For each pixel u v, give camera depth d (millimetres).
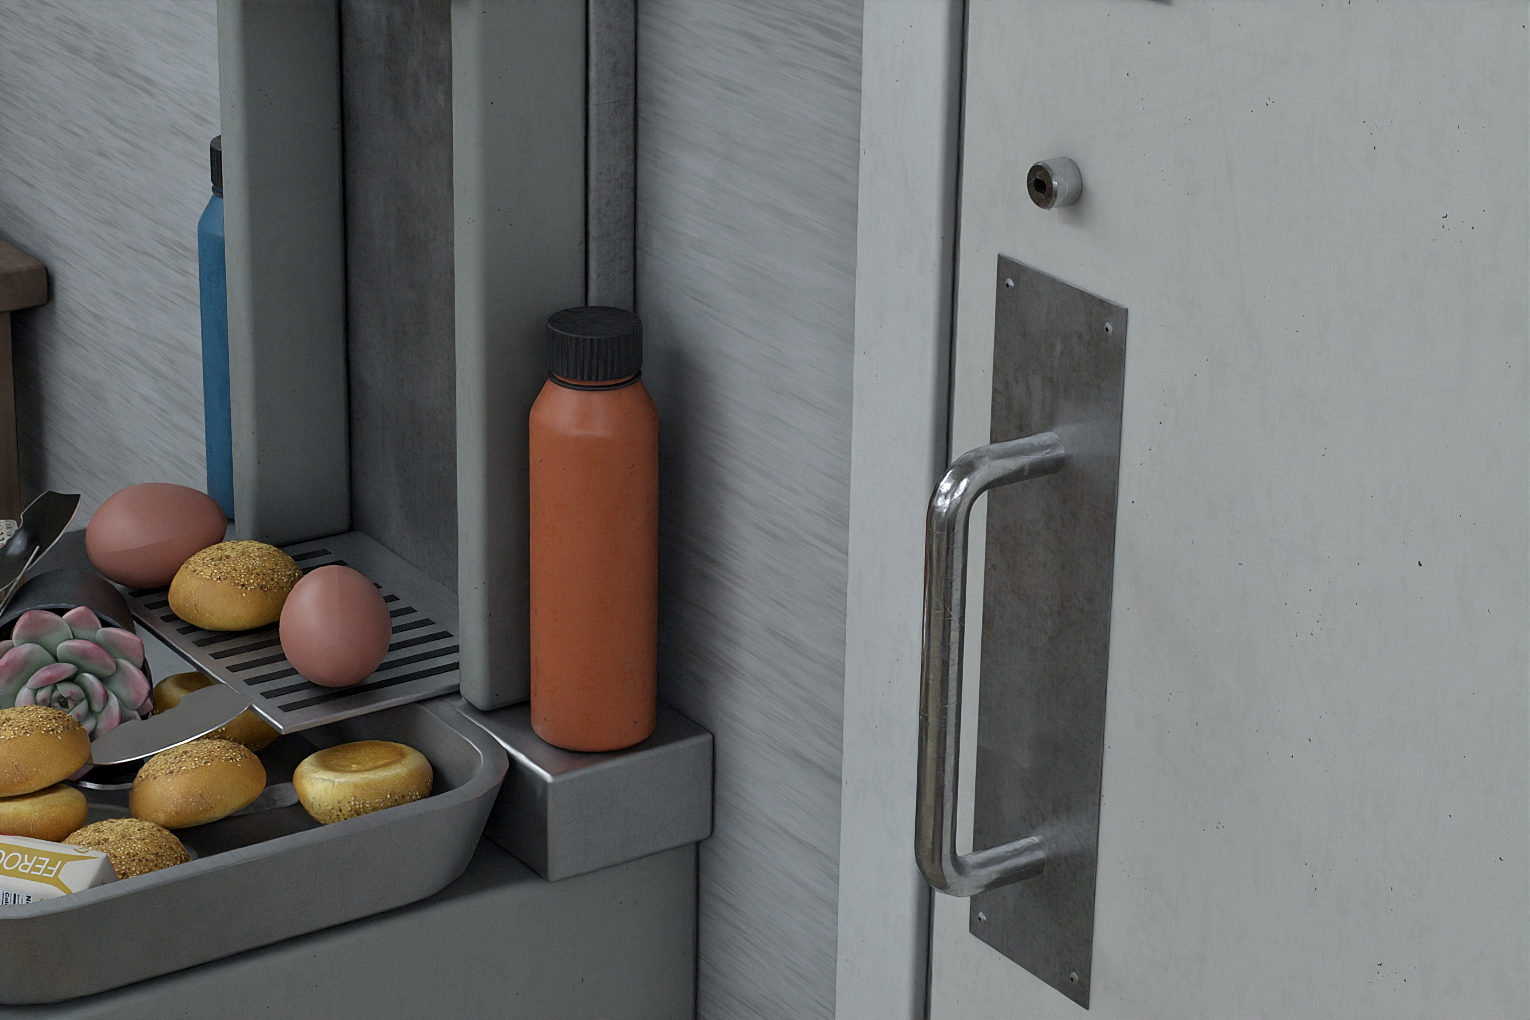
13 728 1953
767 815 1988
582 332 1914
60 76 2561
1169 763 1678
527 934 1999
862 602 1849
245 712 2063
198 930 1877
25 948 1824
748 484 1940
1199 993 1692
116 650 2041
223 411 2249
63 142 2578
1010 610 1753
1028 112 1671
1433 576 1511
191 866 1861
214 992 1897
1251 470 1592
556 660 1970
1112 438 1664
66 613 2029
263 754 2095
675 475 1998
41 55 2580
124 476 2603
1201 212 1586
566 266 1964
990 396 1735
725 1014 2065
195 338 2463
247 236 2156
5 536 2128
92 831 1928
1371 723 1560
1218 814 1656
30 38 2590
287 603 2032
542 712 1988
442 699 2048
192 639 2100
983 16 1684
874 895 1891
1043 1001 1794
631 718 1984
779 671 1951
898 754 1848
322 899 1914
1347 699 1569
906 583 1814
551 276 1961
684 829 2022
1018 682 1758
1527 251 1433
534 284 1956
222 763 1979
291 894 1900
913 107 1734
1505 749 1496
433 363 2136
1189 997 1699
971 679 1792
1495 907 1519
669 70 1926
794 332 1878
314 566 2198
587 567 1945
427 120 2087
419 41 2077
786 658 1943
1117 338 1647
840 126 1810
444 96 2065
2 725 1957
